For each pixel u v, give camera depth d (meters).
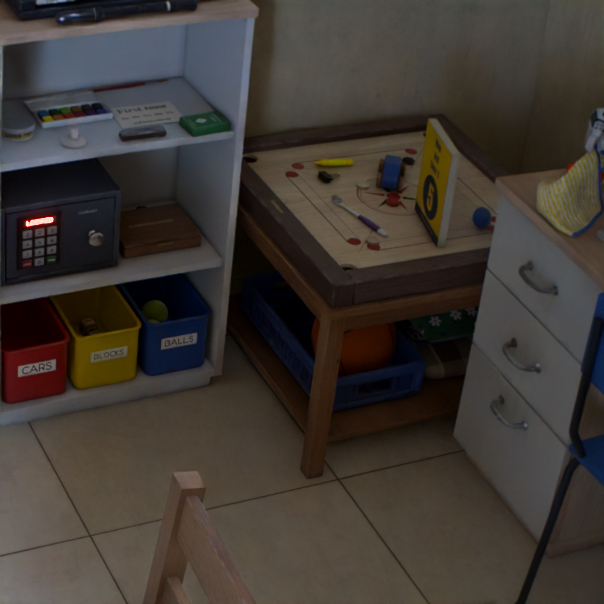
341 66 3.802
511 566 3.424
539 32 3.960
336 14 3.702
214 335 3.772
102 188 3.454
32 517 3.470
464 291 3.430
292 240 3.435
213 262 3.624
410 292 3.384
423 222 3.545
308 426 3.553
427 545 3.465
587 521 3.403
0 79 3.115
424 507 3.564
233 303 4.006
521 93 4.065
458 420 3.623
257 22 3.636
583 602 3.344
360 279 3.316
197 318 3.711
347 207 3.574
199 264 3.613
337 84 3.832
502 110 4.077
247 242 4.032
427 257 3.403
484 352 3.454
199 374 3.800
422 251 3.456
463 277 3.417
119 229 3.516
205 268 3.626
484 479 3.651
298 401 3.702
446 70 3.928
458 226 3.553
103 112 3.429
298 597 3.318
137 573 3.350
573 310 3.095
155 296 3.963
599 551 3.476
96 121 3.423
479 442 3.553
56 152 3.303
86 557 3.380
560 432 3.230
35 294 3.490
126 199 3.784
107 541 3.423
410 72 3.890
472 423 3.566
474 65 3.950
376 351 3.637
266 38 3.673
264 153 3.766
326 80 3.812
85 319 3.879
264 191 3.584
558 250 3.101
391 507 3.558
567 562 3.442
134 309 3.751
